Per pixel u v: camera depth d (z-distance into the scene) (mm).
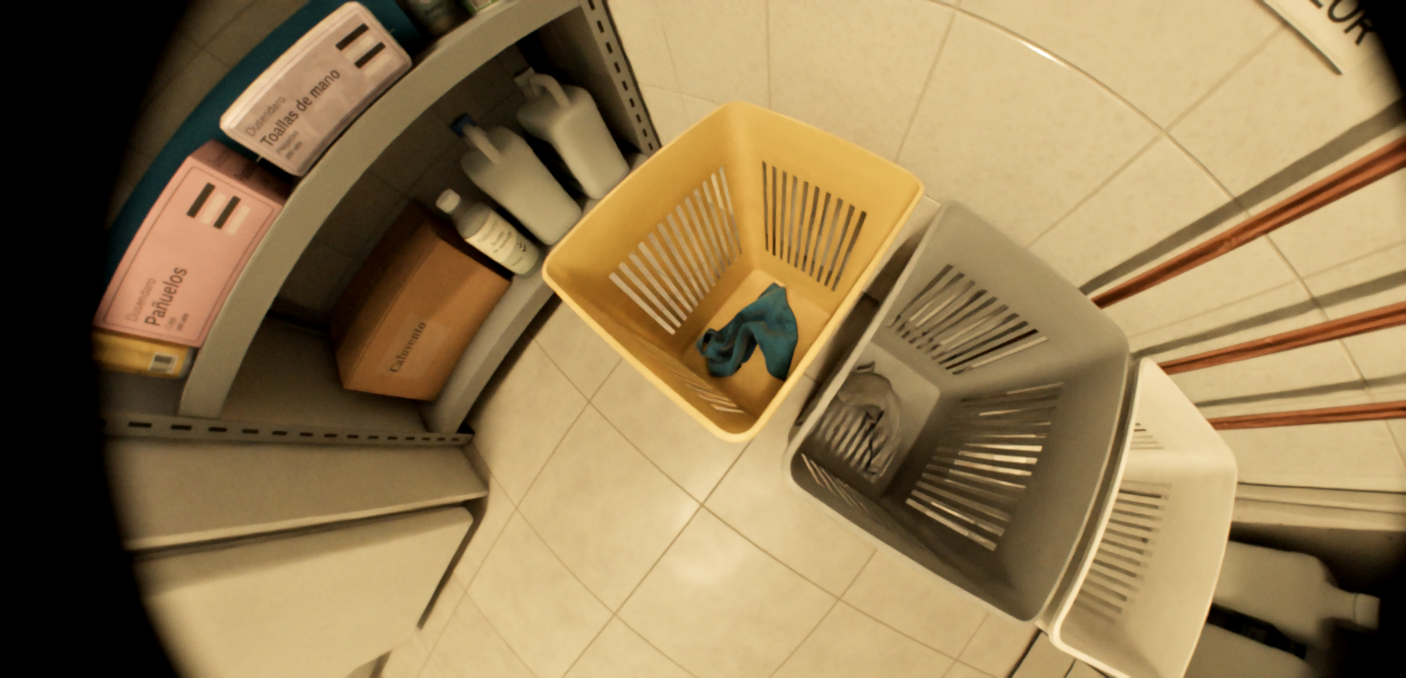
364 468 279
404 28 161
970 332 362
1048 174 204
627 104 444
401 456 365
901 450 524
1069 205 210
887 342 544
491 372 521
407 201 415
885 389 490
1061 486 188
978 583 193
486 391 573
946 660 390
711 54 311
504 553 463
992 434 379
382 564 253
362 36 108
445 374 473
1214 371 173
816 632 428
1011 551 193
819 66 259
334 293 343
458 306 445
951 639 404
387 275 337
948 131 241
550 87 352
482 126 473
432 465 418
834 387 188
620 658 406
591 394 569
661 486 516
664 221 326
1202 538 143
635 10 284
